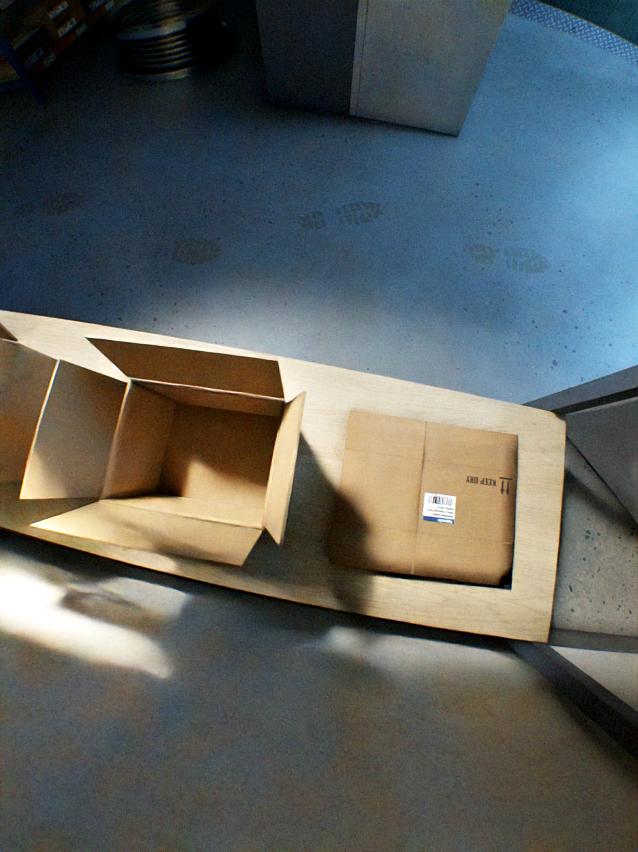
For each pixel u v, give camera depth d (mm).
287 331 842
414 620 508
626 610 725
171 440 549
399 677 438
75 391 350
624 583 738
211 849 177
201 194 924
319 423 566
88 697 285
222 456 545
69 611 421
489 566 508
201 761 249
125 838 168
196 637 440
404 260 892
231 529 370
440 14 659
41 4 727
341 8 689
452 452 542
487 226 925
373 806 235
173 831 184
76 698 279
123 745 244
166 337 591
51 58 951
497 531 520
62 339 586
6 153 966
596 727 363
